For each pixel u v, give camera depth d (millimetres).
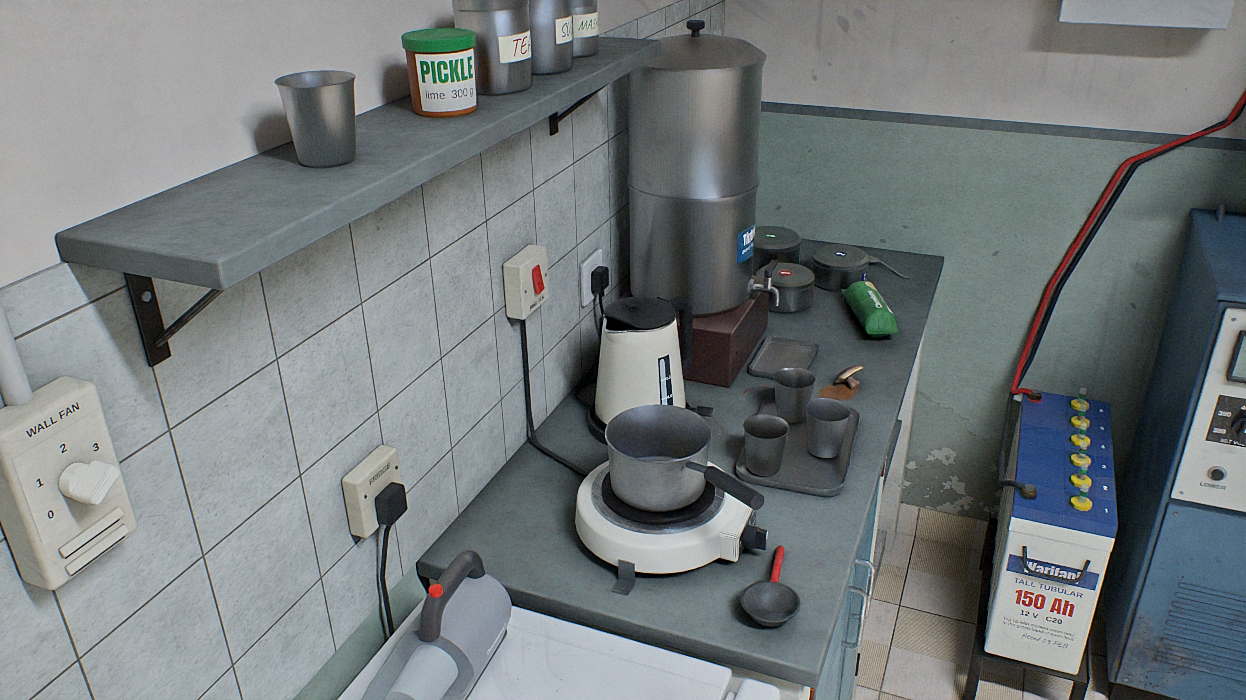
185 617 971
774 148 2416
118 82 808
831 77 2289
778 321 2048
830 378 1829
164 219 797
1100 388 2362
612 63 1333
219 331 951
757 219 2515
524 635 1275
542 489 1528
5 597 780
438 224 1287
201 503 966
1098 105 2099
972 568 2614
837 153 2361
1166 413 2009
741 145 1674
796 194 2445
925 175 2303
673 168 1671
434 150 965
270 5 953
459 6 1136
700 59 1595
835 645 1520
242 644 1058
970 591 2535
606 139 1765
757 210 2504
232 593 1029
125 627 901
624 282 1970
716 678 1204
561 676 1211
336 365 1132
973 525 2650
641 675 1211
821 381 1819
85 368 815
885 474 2279
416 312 1272
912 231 2373
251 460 1023
